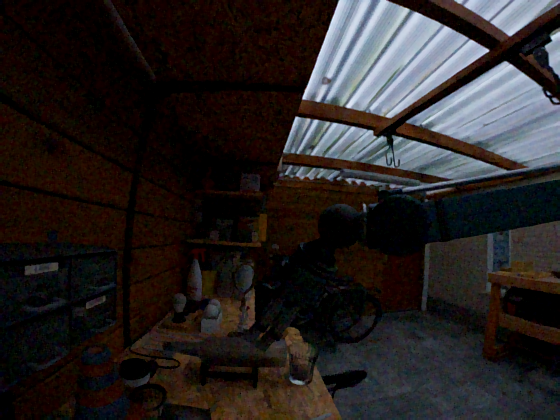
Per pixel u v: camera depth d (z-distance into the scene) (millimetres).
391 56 849
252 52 526
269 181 2040
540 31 333
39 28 197
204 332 724
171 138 857
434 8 449
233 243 1164
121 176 531
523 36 383
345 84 1111
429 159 1975
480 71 596
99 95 388
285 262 399
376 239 294
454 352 1731
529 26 353
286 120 910
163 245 882
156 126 704
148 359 494
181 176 1037
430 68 823
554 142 1075
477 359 1503
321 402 389
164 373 448
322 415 341
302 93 708
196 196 1344
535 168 263
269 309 375
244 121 937
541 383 862
